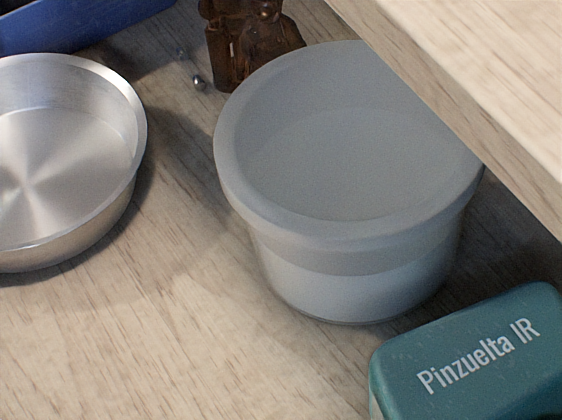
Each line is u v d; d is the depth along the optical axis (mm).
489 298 521
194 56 698
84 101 669
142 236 614
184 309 583
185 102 675
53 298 593
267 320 575
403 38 301
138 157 610
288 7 720
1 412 551
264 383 552
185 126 663
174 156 649
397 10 302
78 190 635
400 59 307
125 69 696
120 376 560
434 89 297
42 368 566
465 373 497
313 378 552
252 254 602
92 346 572
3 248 577
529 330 508
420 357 503
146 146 655
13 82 668
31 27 678
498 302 518
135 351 569
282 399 546
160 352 568
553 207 270
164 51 703
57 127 667
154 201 629
